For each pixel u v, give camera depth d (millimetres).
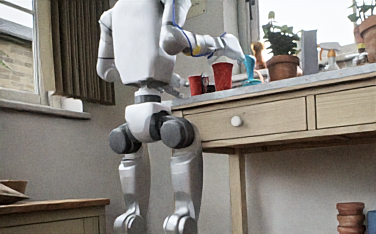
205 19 2000
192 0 2035
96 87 1814
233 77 1893
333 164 1690
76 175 1834
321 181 1718
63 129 1785
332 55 1553
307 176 1749
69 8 1718
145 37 1278
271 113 1272
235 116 1302
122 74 1340
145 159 1440
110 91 1888
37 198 1662
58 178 1752
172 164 1314
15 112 1596
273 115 1268
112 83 1966
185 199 1309
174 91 1681
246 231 1824
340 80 1139
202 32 2010
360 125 1135
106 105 1967
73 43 1719
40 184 1676
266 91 1255
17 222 1114
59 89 1652
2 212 1057
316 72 1242
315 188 1731
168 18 1188
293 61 1326
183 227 1252
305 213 1756
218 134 1372
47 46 1622
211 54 1315
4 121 1556
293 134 1236
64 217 1245
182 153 1307
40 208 1151
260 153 1860
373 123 1118
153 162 2185
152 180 2190
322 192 1716
